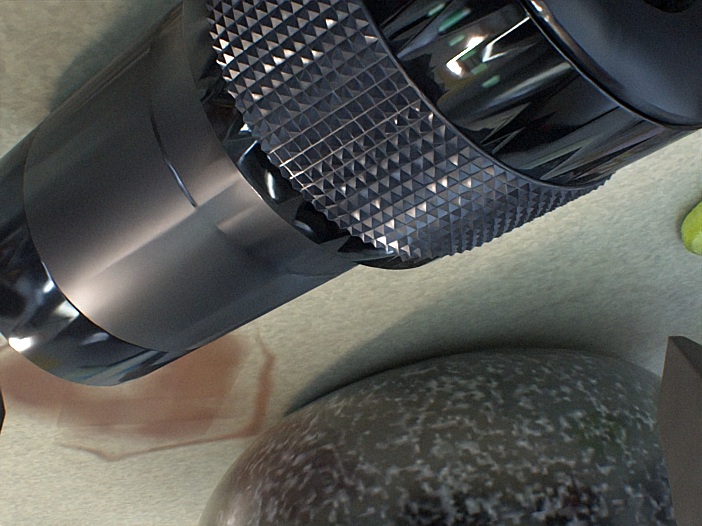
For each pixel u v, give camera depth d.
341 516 0.330
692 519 0.113
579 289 0.363
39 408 0.361
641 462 0.334
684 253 0.355
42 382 0.346
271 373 0.373
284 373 0.374
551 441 0.331
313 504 0.336
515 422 0.334
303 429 0.359
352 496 0.331
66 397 0.358
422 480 0.326
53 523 0.457
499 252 0.332
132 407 0.373
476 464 0.326
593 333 0.395
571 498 0.322
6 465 0.397
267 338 0.350
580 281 0.358
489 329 0.376
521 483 0.323
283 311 0.337
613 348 0.410
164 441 0.405
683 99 0.148
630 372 0.367
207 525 0.373
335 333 0.356
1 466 0.397
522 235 0.326
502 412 0.337
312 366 0.374
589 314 0.381
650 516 0.326
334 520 0.330
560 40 0.137
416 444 0.334
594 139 0.149
